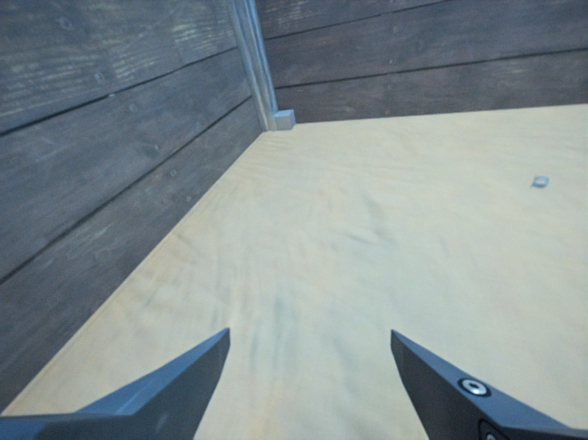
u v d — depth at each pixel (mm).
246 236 304
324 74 483
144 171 296
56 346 226
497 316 183
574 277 194
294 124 565
